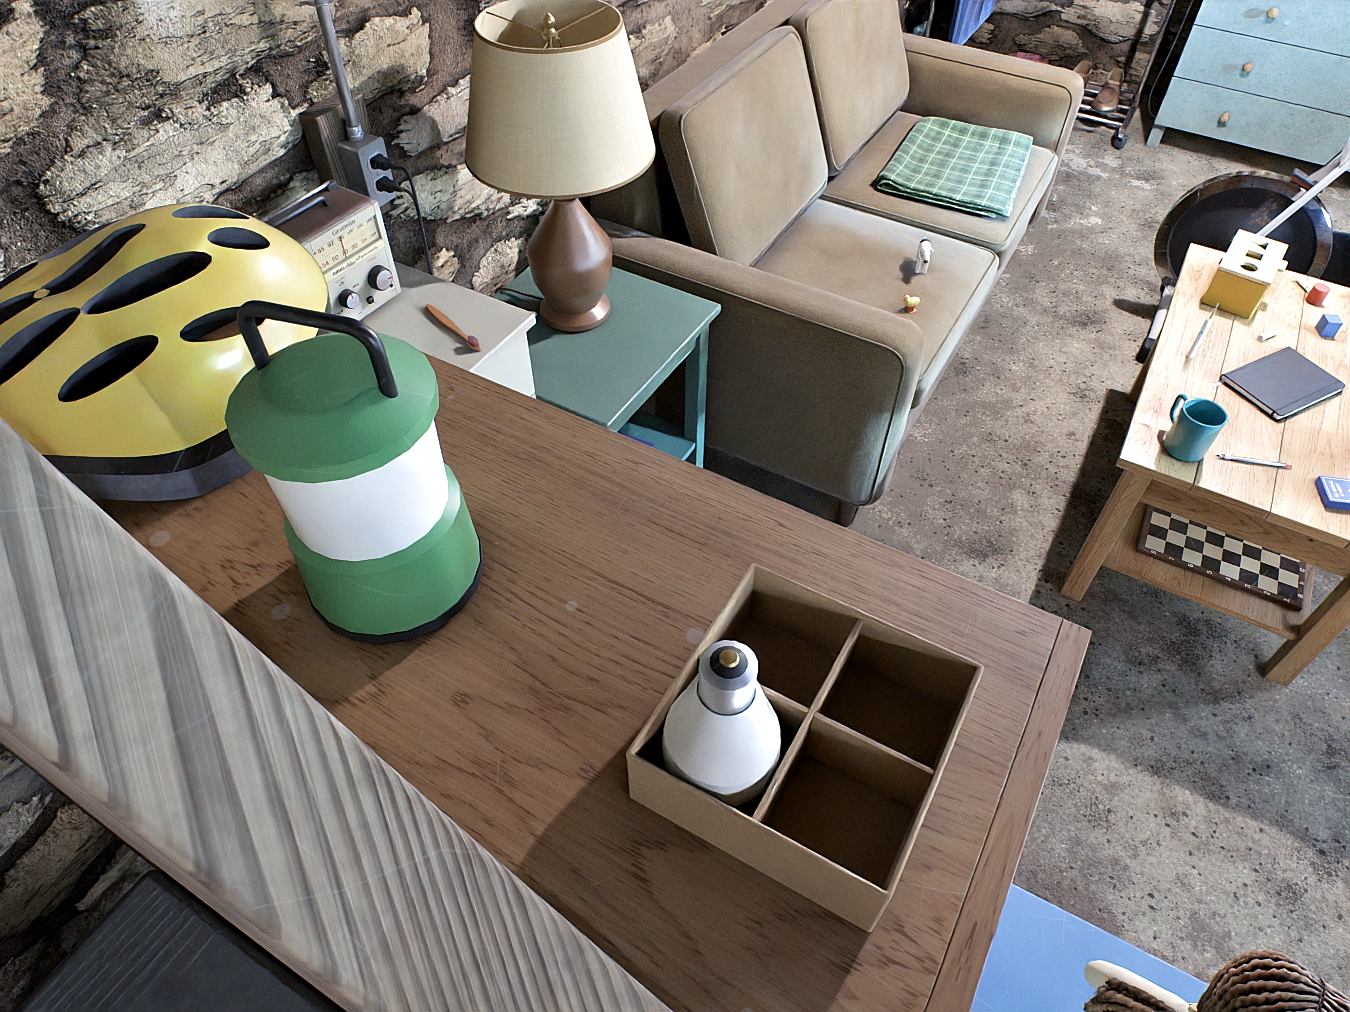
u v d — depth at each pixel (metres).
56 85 1.047
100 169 1.105
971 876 0.439
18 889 1.418
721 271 1.864
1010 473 2.313
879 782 0.457
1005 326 2.729
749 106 1.983
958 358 2.623
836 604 0.488
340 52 1.371
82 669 0.170
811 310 1.783
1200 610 2.028
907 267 2.189
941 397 2.508
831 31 2.242
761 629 0.532
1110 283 2.888
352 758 0.192
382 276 1.348
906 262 2.206
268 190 1.354
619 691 0.507
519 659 0.520
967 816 0.459
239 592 0.550
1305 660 1.824
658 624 0.537
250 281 0.590
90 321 0.538
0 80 0.983
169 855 0.171
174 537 0.579
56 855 1.465
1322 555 1.667
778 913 0.427
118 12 1.055
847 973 0.409
